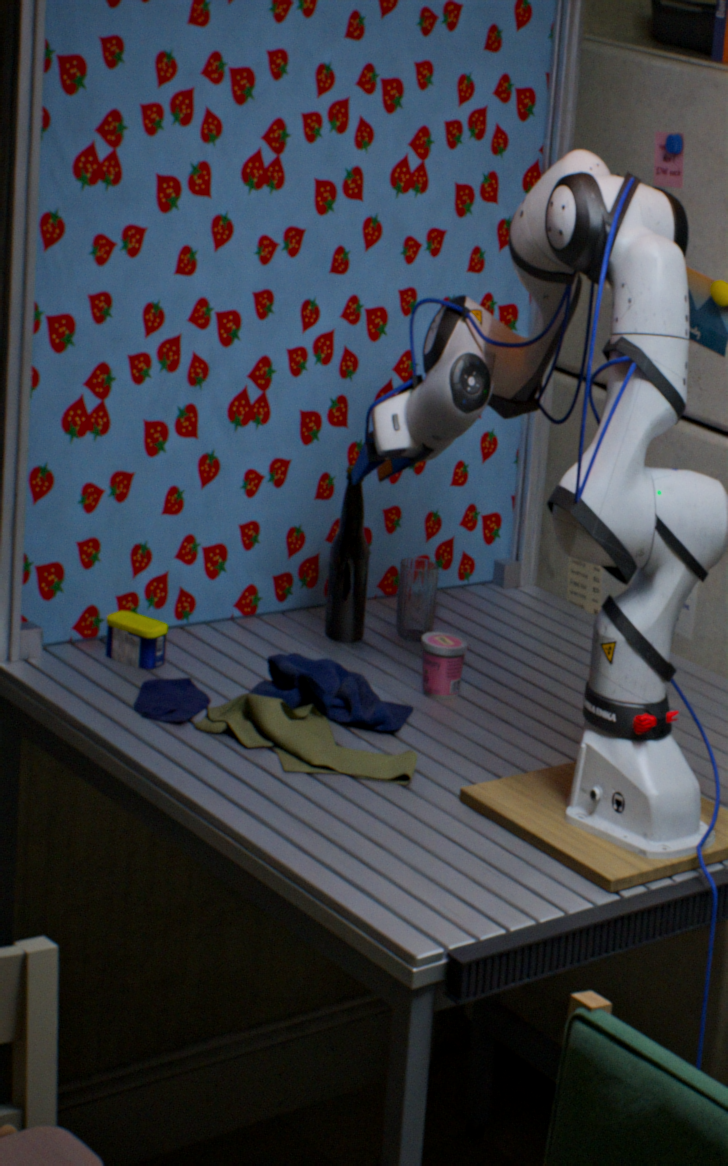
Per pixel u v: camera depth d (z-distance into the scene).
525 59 3.897
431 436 3.342
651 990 4.067
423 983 2.652
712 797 3.254
